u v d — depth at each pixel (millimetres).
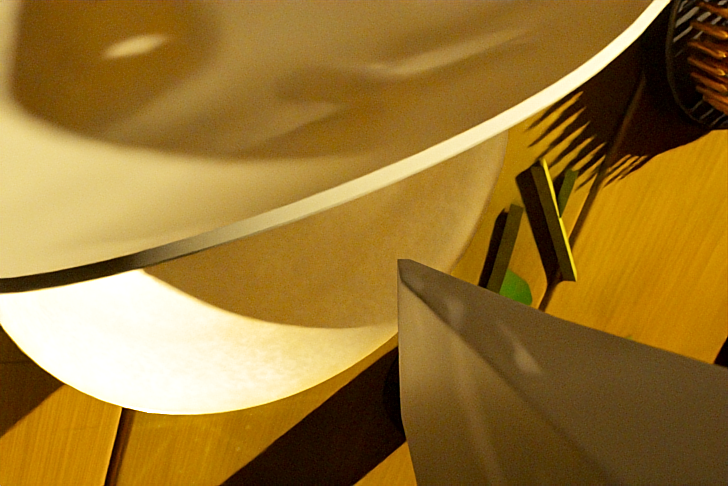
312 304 199
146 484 247
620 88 259
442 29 100
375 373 269
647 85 264
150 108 101
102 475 238
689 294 330
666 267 315
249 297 200
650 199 291
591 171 271
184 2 112
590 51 84
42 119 100
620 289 308
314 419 266
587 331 72
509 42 94
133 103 102
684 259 317
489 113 81
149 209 86
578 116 256
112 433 232
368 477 293
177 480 252
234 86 102
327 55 103
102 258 76
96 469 236
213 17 110
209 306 196
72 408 222
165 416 238
